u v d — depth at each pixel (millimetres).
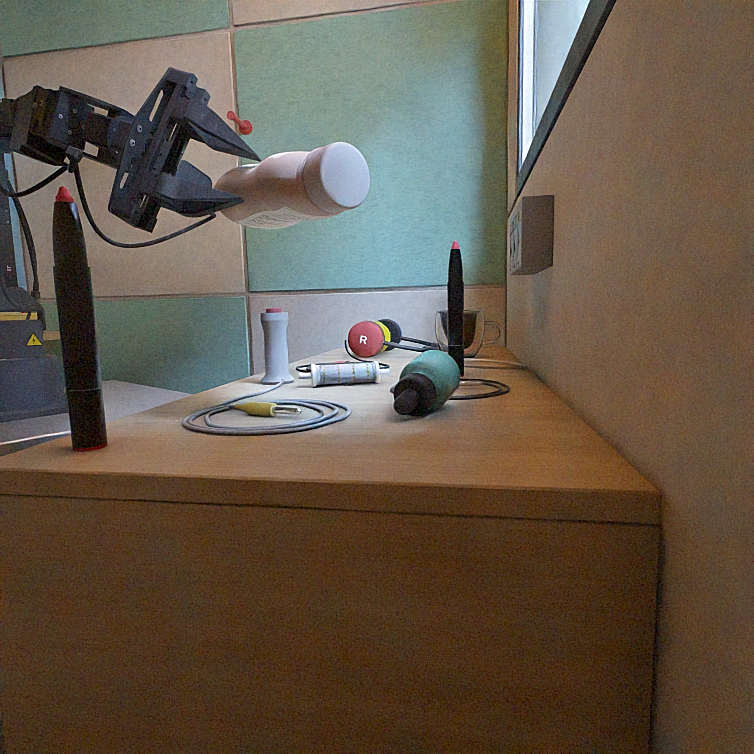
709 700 207
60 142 486
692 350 221
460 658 278
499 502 263
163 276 1329
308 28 1181
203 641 306
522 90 913
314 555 286
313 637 293
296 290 1273
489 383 594
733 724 189
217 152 1259
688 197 225
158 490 298
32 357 764
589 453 315
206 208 463
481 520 266
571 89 493
